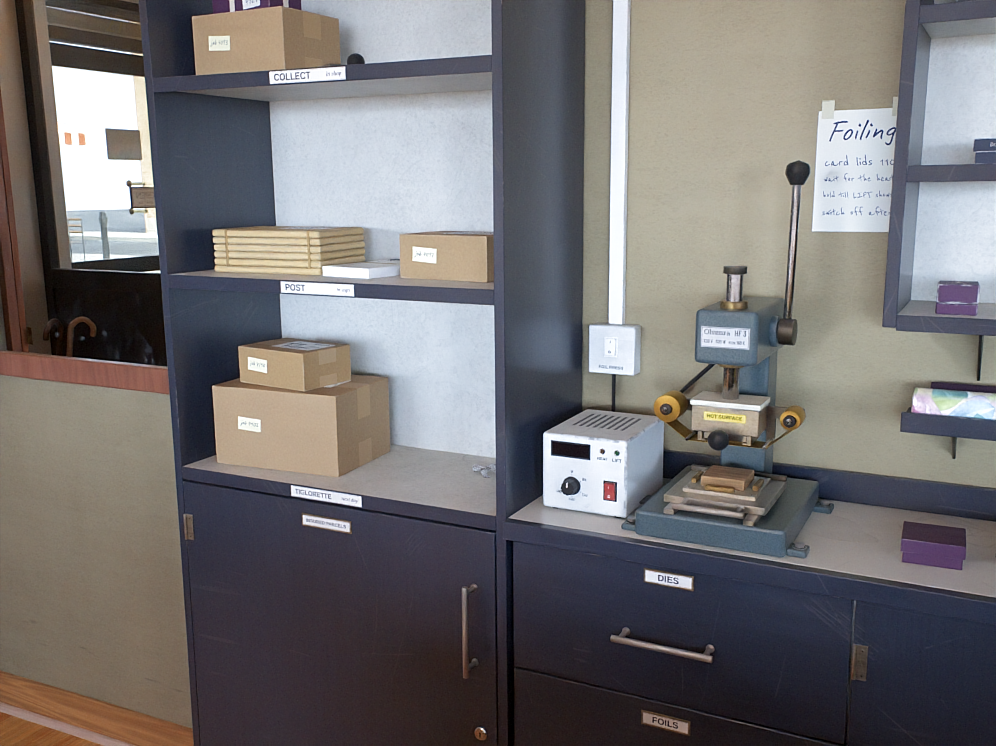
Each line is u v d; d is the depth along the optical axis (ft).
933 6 4.213
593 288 5.847
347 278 5.581
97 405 7.950
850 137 5.061
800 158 5.197
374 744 5.802
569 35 5.357
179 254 5.977
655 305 5.692
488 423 6.243
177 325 6.007
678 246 5.572
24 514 8.594
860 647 4.404
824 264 5.234
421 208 6.193
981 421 4.662
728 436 4.849
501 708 5.351
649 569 4.802
